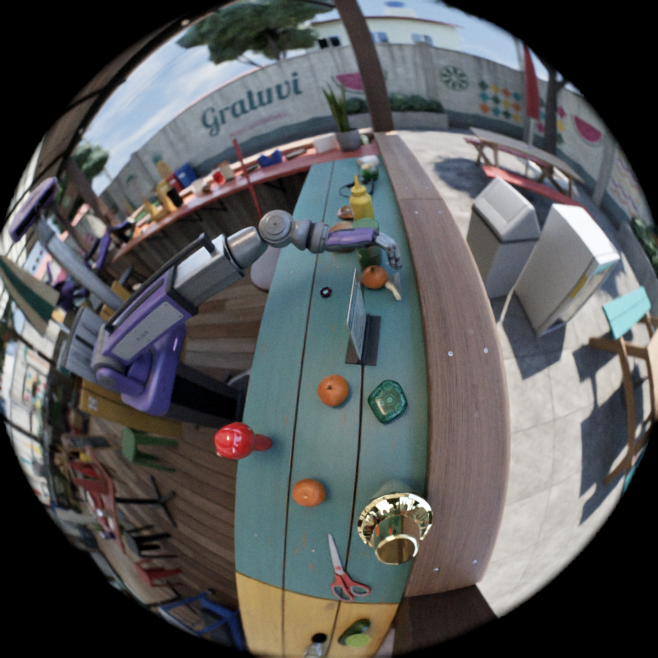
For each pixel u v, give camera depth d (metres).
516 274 1.129
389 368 0.427
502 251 0.949
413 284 0.506
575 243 0.567
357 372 0.440
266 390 0.467
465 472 0.253
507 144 1.324
